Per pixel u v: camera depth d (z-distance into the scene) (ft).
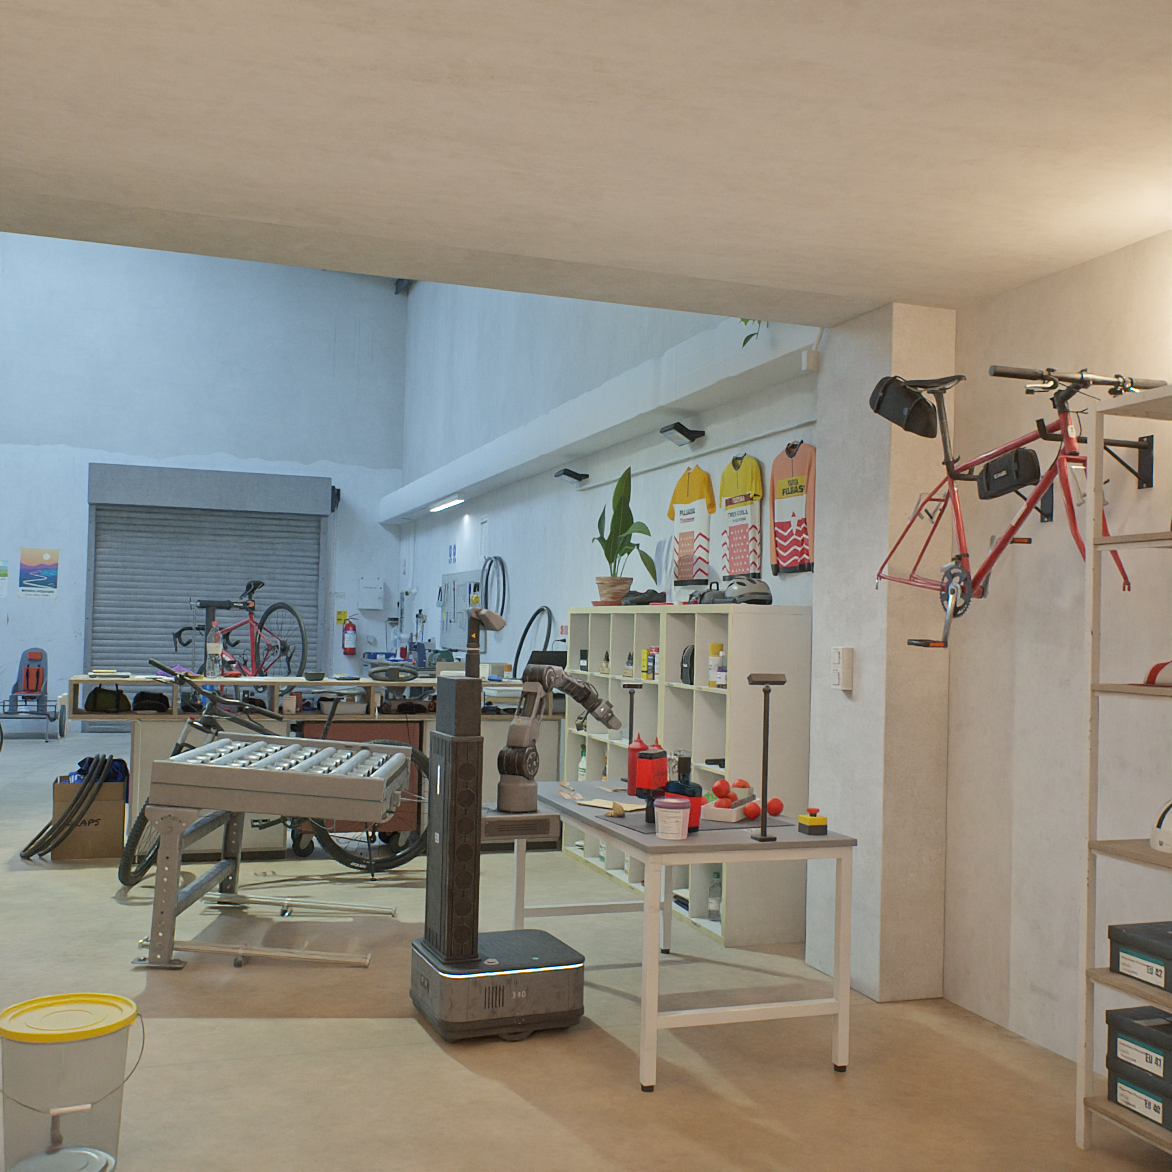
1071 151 10.227
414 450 47.984
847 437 15.926
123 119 10.070
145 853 22.027
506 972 13.055
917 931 15.029
